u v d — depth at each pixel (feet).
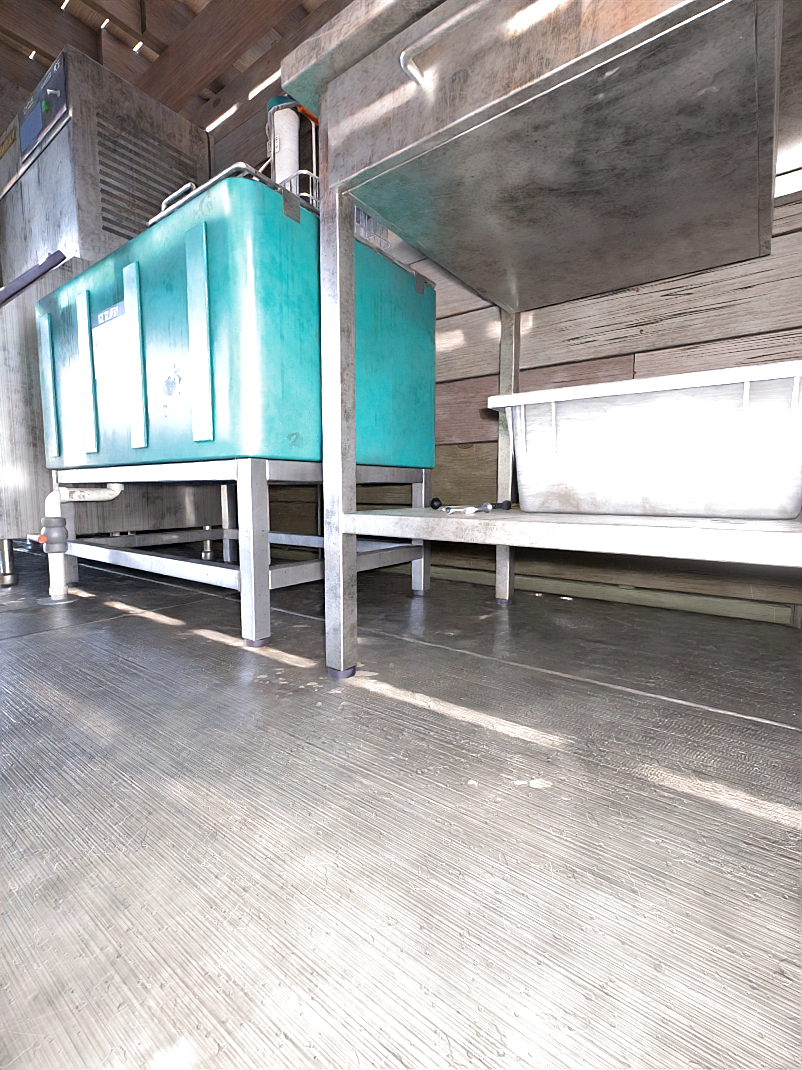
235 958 0.967
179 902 1.098
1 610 3.721
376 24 1.850
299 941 1.003
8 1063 0.790
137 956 0.971
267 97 5.880
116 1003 0.882
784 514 1.798
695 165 1.994
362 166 2.021
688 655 2.735
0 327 4.447
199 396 2.840
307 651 2.797
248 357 2.673
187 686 2.300
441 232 2.516
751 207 2.291
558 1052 0.806
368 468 3.581
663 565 3.690
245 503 2.798
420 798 1.468
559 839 1.296
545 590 4.342
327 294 2.247
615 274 3.005
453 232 2.516
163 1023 0.849
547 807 1.426
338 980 0.924
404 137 1.888
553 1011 0.869
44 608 3.800
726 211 2.324
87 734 1.849
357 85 2.004
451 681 2.362
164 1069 0.782
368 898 1.109
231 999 0.889
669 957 0.969
